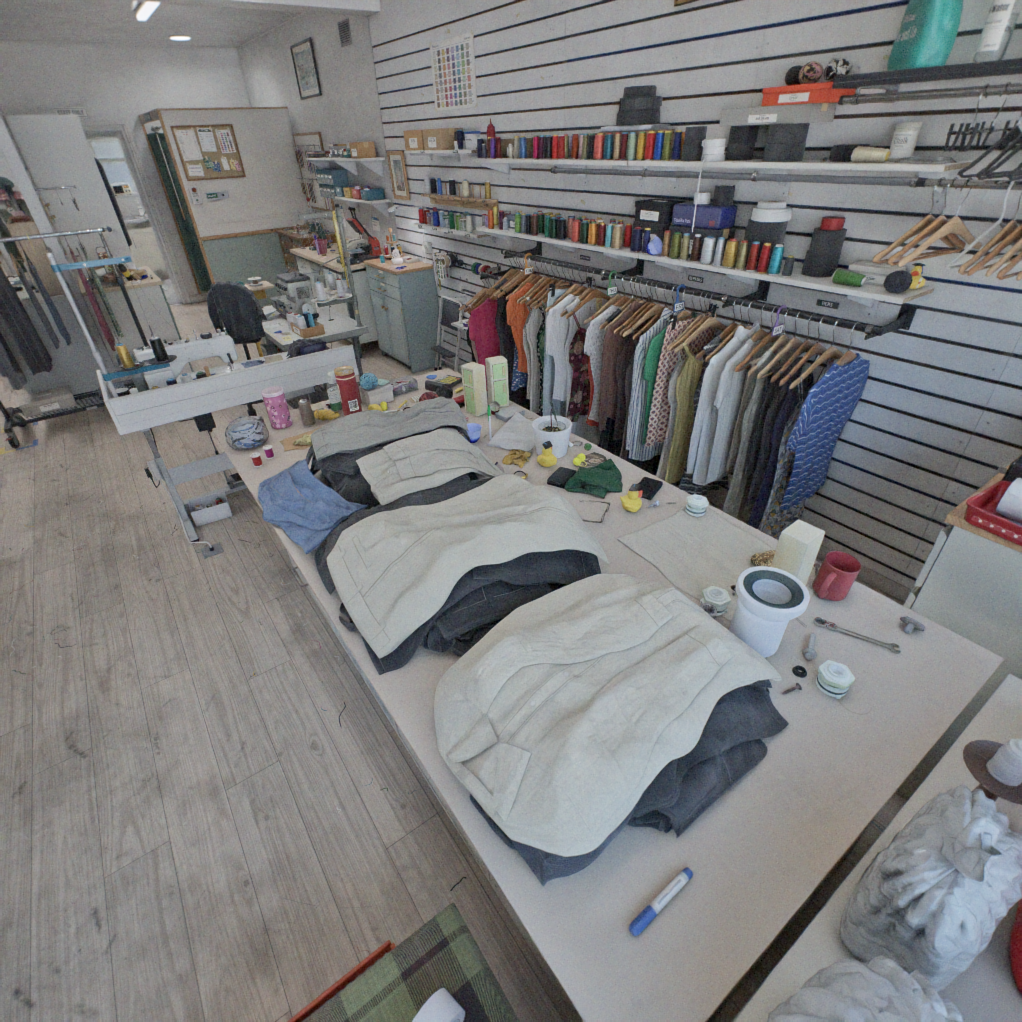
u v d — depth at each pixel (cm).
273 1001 142.8
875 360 225.9
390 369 529.3
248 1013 141.0
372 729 207.5
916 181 175.9
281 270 698.9
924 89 184.5
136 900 163.1
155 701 221.6
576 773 86.2
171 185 689.1
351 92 498.8
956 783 102.9
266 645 244.1
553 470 197.2
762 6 213.9
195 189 609.7
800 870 89.3
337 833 176.8
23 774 197.6
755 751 104.0
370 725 208.9
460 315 471.7
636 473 193.4
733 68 230.2
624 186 294.8
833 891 158.6
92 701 222.7
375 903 160.3
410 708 117.3
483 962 106.9
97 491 359.8
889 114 195.4
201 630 253.1
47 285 430.2
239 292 352.0
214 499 334.7
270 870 168.5
